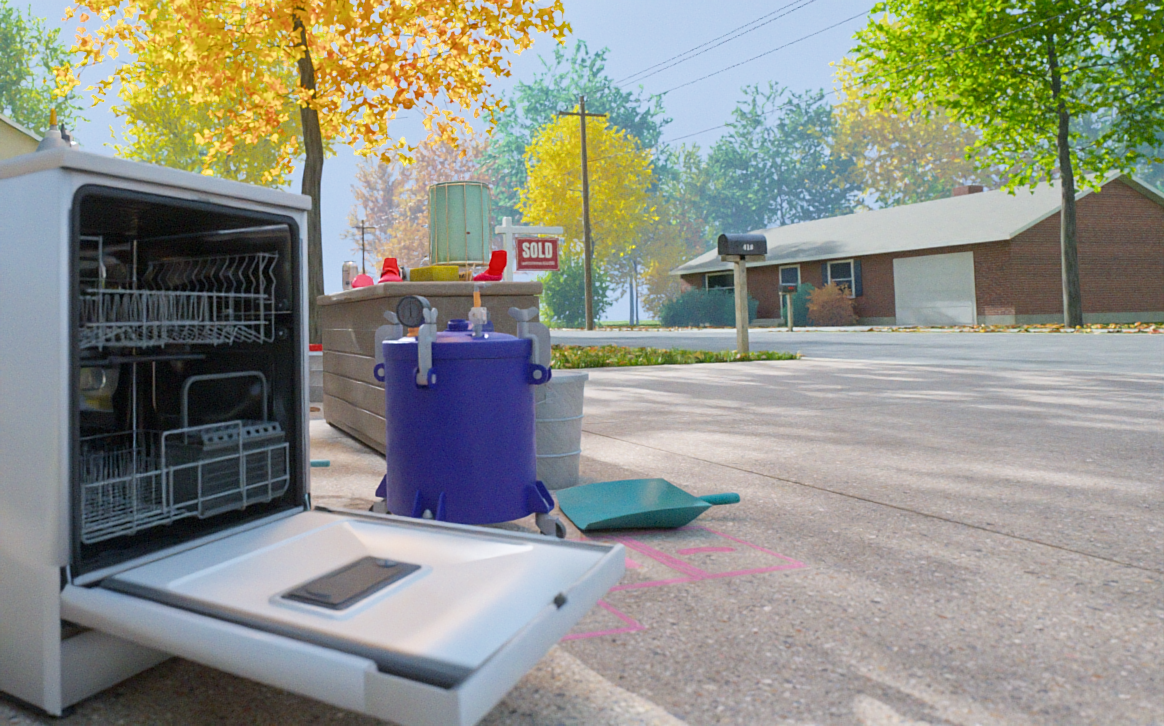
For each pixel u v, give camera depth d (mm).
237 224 1187
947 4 17994
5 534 867
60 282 829
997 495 1773
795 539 1468
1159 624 1025
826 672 915
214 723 830
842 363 6726
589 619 1102
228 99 40896
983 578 1222
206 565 867
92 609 782
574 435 1992
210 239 1269
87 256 1281
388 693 588
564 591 762
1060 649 958
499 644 638
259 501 1093
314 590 766
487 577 820
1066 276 18548
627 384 5089
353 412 2815
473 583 802
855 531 1510
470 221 2640
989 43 18383
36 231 852
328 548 940
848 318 27629
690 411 3539
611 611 1130
